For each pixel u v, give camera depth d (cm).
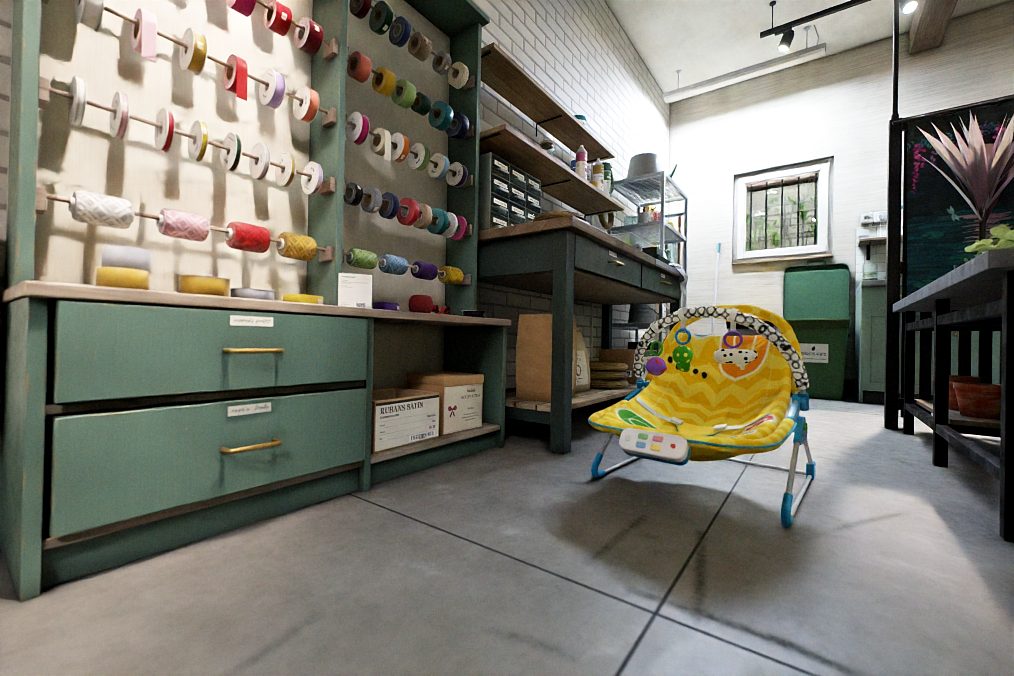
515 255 173.9
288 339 97.6
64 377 68.8
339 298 117.1
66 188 92.2
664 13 334.5
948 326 150.9
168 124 92.9
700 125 441.3
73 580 72.5
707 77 414.1
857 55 367.5
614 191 342.1
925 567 82.2
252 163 113.2
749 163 414.4
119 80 98.9
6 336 82.6
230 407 88.1
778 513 107.0
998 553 88.4
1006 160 175.8
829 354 330.4
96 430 71.9
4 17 87.1
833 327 327.7
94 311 71.5
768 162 405.0
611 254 191.4
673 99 408.0
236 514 92.9
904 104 349.2
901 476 139.5
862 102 365.0
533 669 54.9
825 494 121.3
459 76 170.1
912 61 346.8
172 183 107.2
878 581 77.0
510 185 195.2
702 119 440.2
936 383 152.5
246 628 61.5
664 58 387.6
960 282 113.3
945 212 207.4
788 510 97.3
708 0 321.0
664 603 69.3
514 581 74.7
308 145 135.4
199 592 69.8
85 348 70.7
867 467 149.1
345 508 104.9
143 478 77.0
